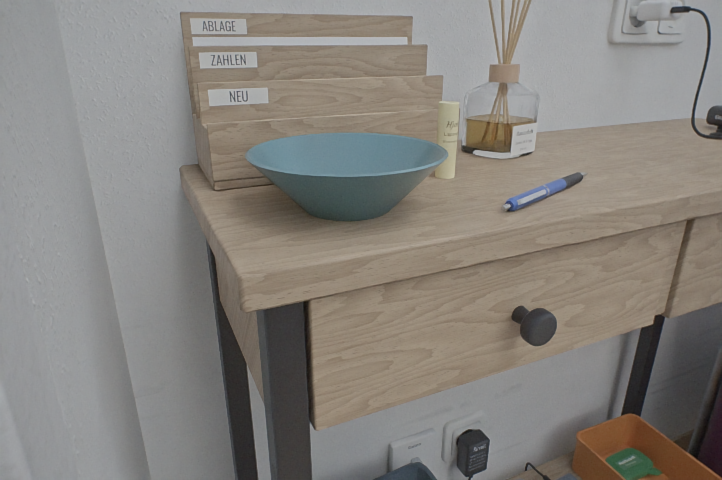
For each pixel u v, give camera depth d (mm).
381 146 422
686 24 739
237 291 282
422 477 728
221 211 373
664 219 412
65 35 442
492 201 396
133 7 456
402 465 798
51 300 206
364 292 326
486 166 502
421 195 410
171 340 579
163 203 524
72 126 407
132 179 504
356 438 753
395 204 359
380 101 488
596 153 558
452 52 606
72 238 298
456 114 439
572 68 690
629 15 689
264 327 306
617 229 392
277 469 347
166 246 540
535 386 894
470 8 596
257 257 295
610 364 969
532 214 367
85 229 374
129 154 495
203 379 613
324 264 293
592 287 422
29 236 186
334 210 340
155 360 579
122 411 417
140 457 521
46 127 271
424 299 349
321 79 459
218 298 526
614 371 983
